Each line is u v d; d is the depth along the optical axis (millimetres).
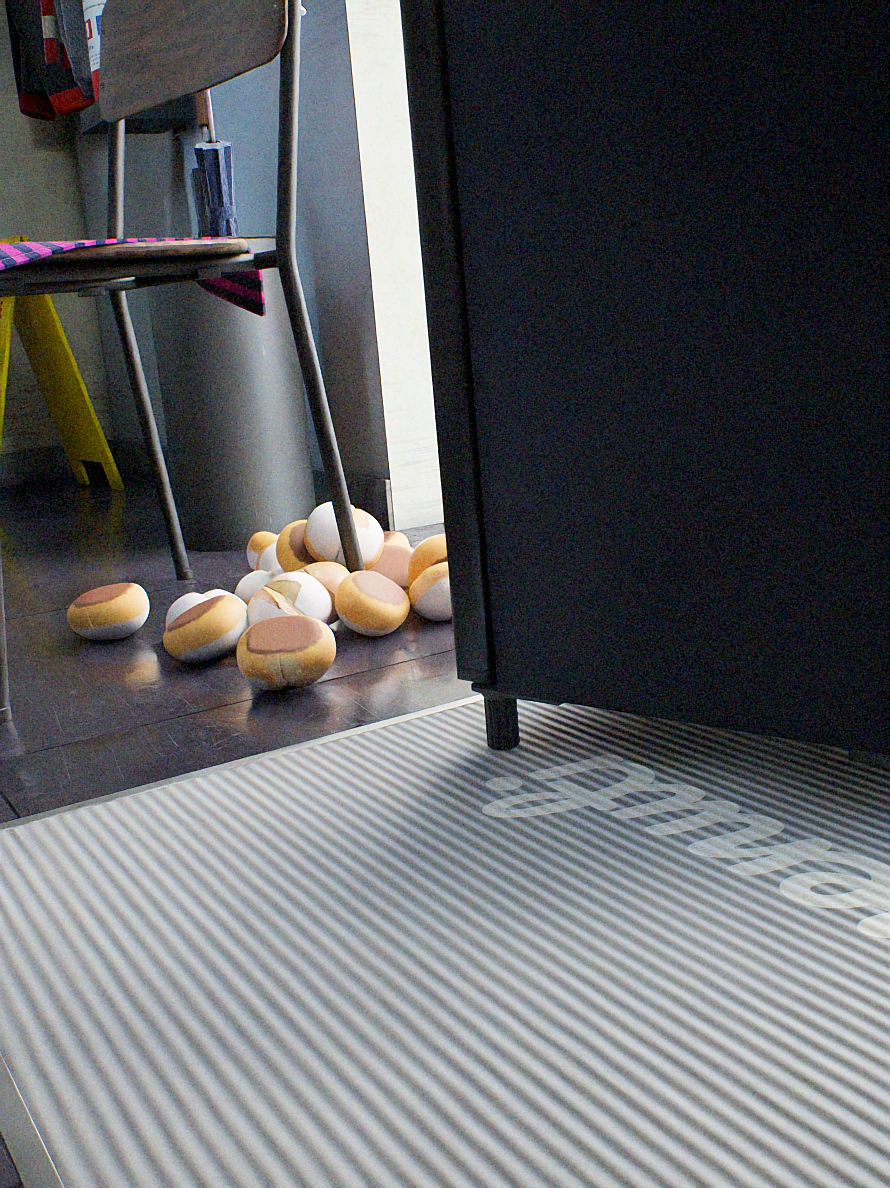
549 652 959
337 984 686
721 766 952
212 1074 611
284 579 1380
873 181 726
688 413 837
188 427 2016
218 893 809
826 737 825
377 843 866
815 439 784
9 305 2761
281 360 2027
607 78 820
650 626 895
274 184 2254
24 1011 684
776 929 704
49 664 1421
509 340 918
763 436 806
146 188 2833
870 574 781
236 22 1426
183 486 2055
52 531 2429
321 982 689
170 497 1804
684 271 816
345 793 962
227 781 1009
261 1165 541
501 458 947
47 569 2023
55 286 1583
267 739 1101
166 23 1562
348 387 2150
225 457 2010
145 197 2849
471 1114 564
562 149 854
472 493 977
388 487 2084
